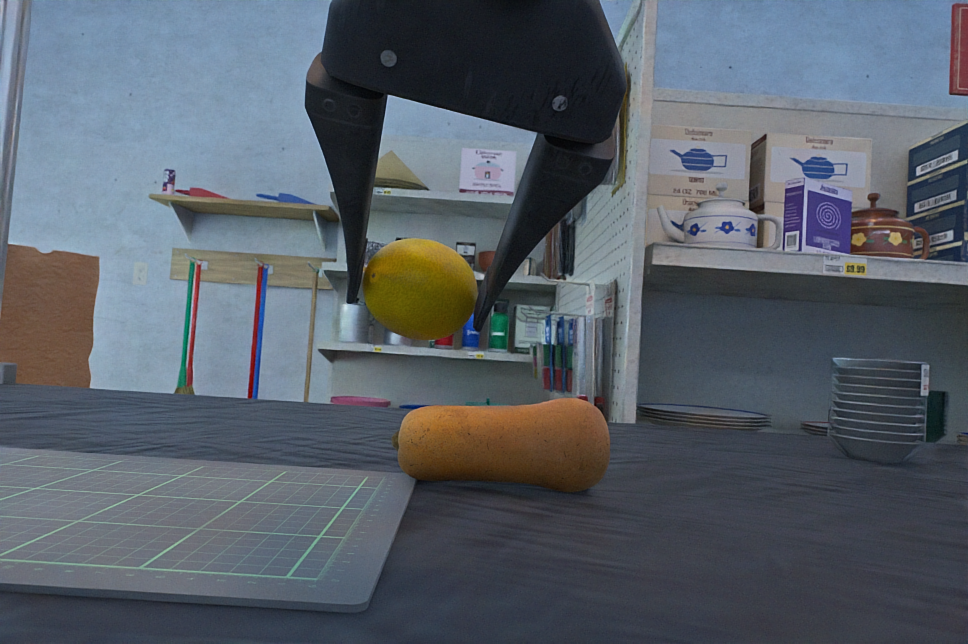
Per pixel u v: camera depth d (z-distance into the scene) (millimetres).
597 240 1294
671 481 475
